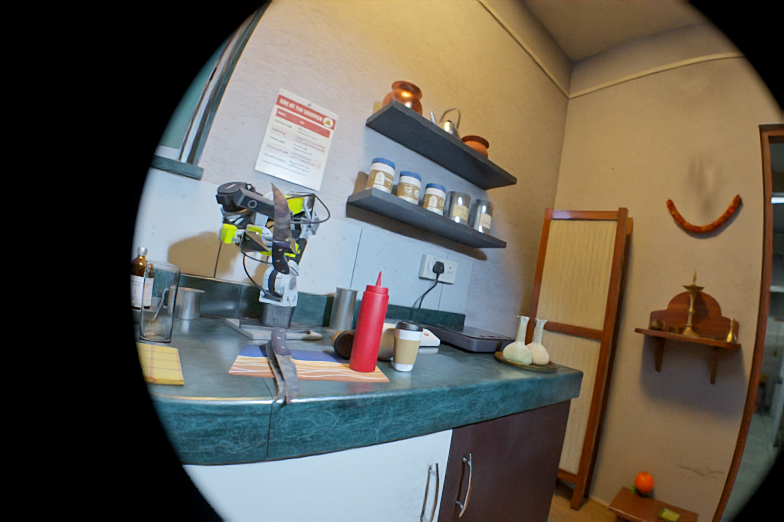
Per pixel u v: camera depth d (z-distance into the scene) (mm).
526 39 1797
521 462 881
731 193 1381
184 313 691
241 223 586
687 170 1548
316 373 536
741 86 1363
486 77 1576
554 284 1724
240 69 810
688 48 1591
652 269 1612
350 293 1016
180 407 311
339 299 1004
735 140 1385
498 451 797
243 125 848
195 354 474
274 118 903
